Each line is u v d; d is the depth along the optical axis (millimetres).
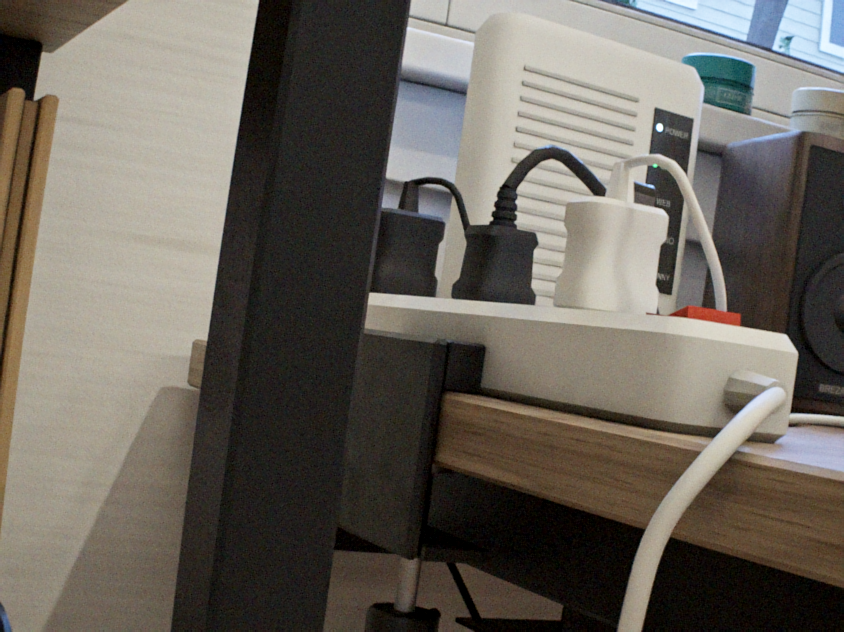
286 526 272
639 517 376
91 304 750
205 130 774
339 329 275
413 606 521
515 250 538
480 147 711
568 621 671
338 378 275
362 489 523
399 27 277
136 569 768
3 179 306
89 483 754
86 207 746
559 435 418
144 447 767
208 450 278
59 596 749
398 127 812
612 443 393
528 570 489
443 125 825
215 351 281
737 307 779
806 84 1098
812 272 737
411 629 511
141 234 761
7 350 309
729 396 401
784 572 371
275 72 271
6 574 736
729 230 801
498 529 511
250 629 270
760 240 765
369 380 530
